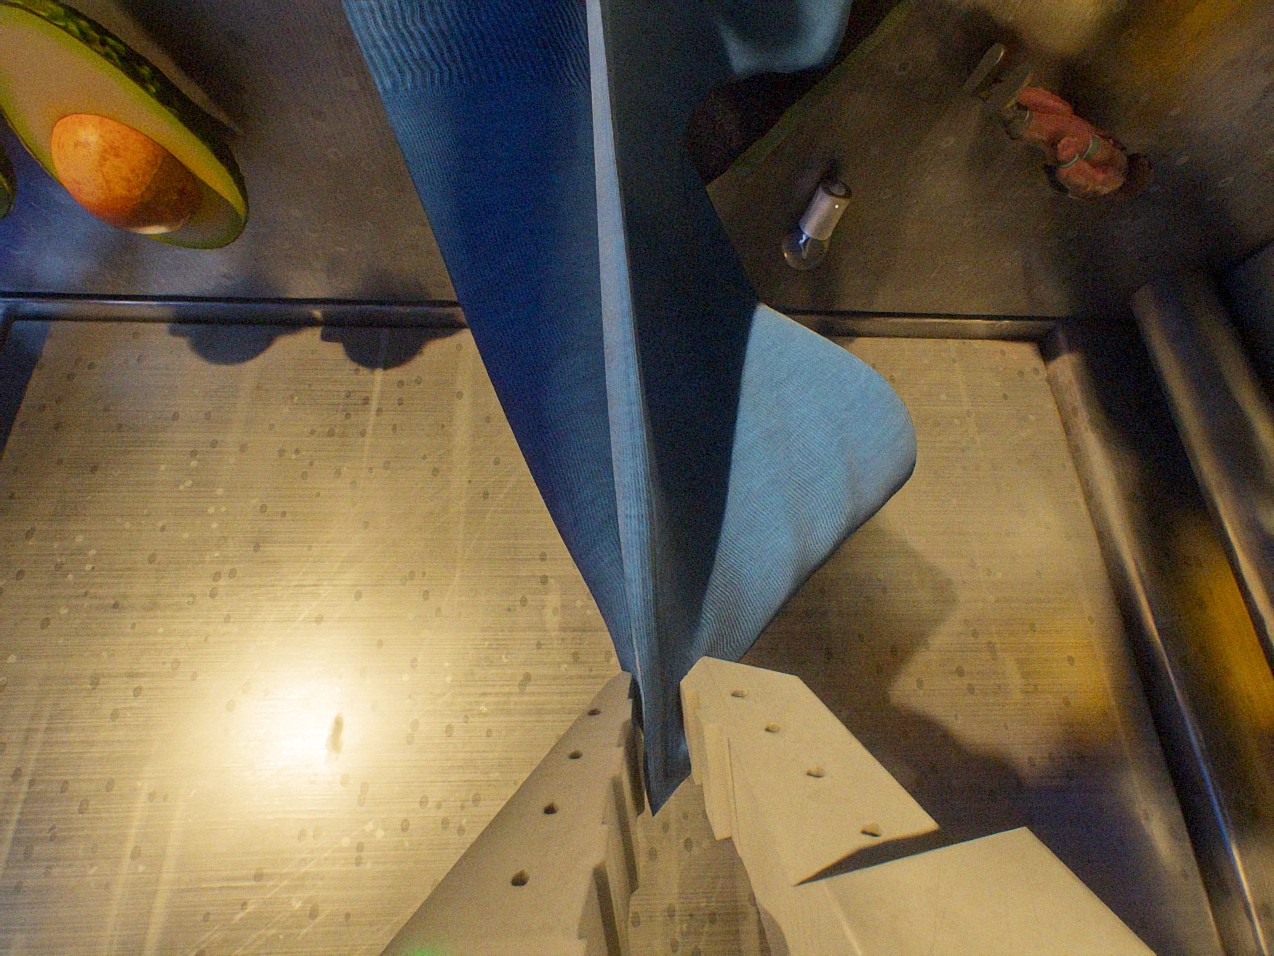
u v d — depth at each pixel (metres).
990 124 0.262
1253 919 0.282
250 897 0.274
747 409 0.128
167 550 0.326
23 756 0.289
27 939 0.265
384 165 0.277
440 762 0.297
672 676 0.095
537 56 0.149
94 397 0.355
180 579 0.321
